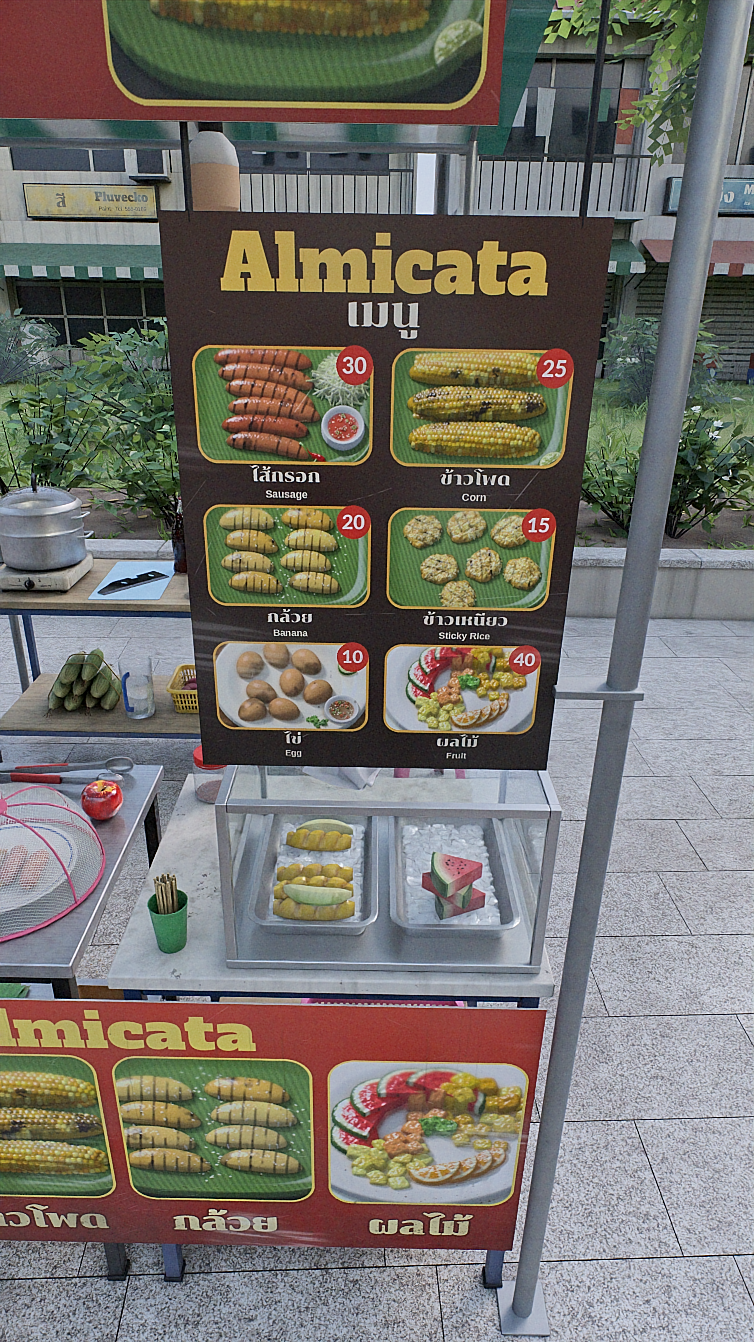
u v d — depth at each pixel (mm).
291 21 706
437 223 784
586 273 801
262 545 919
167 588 2987
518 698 996
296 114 734
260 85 726
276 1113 1340
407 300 813
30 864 1376
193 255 798
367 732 1019
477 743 1024
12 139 2712
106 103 732
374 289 809
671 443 855
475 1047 1272
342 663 980
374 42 712
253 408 857
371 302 814
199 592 944
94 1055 1289
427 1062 1287
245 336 828
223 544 920
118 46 715
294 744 1027
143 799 1624
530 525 906
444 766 1038
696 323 810
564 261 796
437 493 893
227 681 991
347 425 864
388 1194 1424
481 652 971
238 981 1228
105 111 735
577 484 887
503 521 905
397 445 872
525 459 876
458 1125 1348
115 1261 1552
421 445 871
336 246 793
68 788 1657
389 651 972
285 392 850
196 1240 1485
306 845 1448
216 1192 1427
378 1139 1364
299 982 1228
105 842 1495
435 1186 1414
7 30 711
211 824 1585
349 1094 1319
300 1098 1325
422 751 1029
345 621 957
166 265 802
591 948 1150
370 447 873
